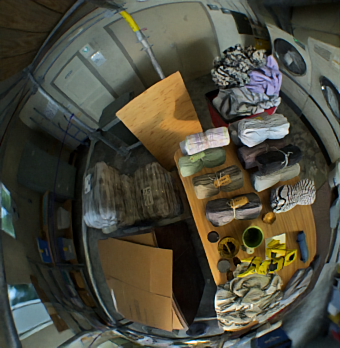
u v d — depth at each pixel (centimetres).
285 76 109.3
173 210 102.6
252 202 54.4
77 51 92.9
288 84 114.9
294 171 53.8
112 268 63.9
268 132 54.1
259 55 55.1
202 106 204.2
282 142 56.6
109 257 67.7
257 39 133.3
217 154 71.4
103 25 66.2
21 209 85.9
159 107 110.9
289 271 36.3
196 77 242.3
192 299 62.7
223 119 104.3
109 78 185.7
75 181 262.6
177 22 112.5
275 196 52.6
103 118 142.3
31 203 128.6
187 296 60.2
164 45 159.0
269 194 61.6
